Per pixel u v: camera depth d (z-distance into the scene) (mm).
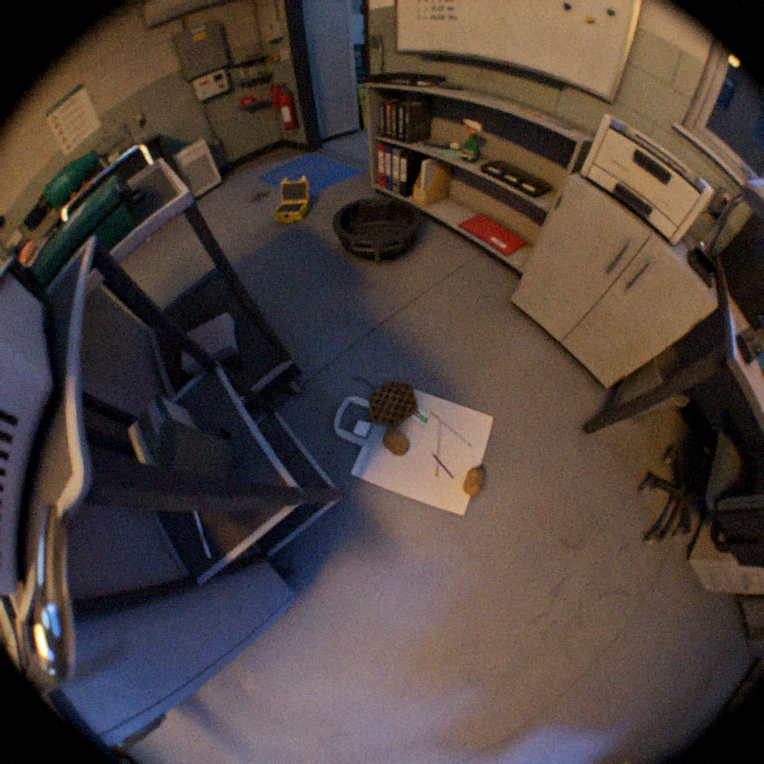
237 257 1357
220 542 378
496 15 304
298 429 970
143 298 284
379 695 556
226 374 549
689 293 449
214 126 1454
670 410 982
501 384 1040
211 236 373
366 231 1400
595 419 887
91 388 410
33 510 51
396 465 912
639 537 757
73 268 147
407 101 861
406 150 1175
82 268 135
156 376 845
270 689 529
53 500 60
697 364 411
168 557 357
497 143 937
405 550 809
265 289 1240
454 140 1081
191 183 1602
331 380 1046
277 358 859
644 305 617
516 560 780
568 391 1028
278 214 1423
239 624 369
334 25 880
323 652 638
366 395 1023
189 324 928
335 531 832
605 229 576
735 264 326
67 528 51
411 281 1243
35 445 70
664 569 665
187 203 291
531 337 1128
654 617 561
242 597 458
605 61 254
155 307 314
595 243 637
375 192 1592
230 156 1868
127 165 1062
